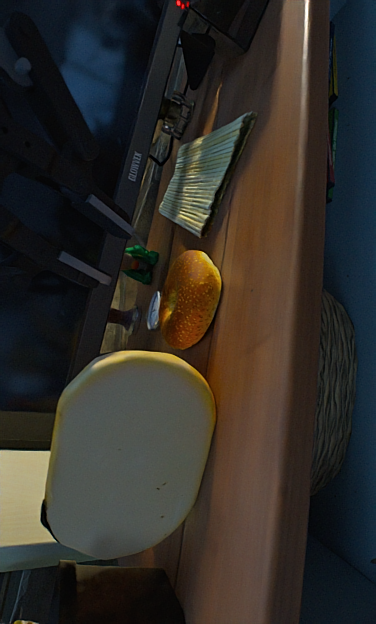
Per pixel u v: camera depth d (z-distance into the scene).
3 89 0.254
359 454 0.296
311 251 0.144
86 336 0.301
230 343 0.176
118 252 0.311
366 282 0.337
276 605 0.107
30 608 0.399
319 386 0.259
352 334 0.318
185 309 0.195
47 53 0.110
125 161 0.310
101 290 0.305
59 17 0.271
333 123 0.437
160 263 0.403
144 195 0.595
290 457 0.120
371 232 0.346
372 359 0.309
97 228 0.301
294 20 0.195
